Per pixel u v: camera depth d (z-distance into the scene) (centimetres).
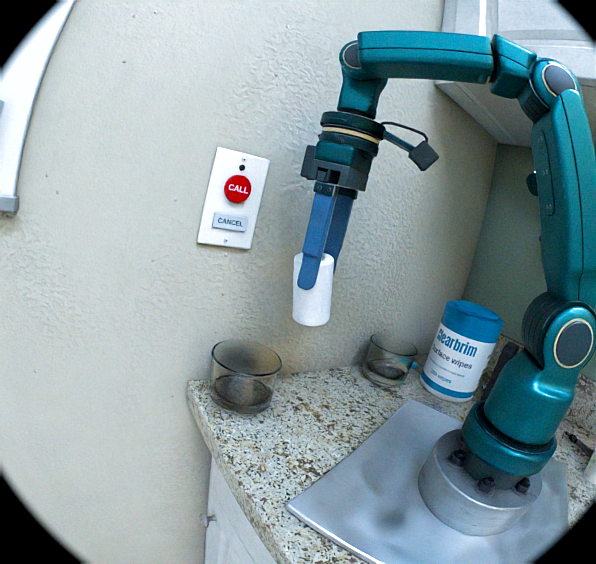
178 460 45.2
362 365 59.9
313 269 33.0
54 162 25.6
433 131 54.3
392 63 24.1
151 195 33.2
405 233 57.4
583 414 43.7
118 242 32.6
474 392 52.3
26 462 29.3
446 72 24.1
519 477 22.2
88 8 20.6
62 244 28.7
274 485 27.2
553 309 21.8
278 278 45.8
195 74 31.1
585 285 20.2
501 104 47.2
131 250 33.7
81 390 33.7
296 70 37.4
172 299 38.2
